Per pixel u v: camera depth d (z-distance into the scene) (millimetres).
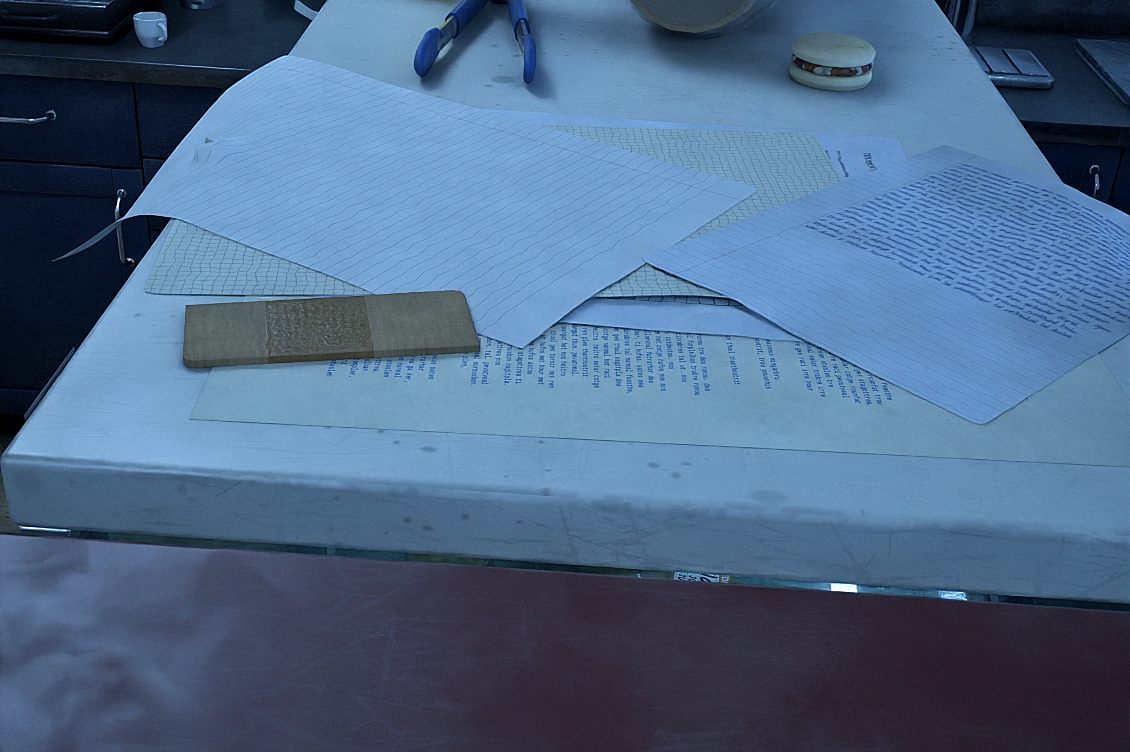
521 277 711
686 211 798
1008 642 488
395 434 583
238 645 466
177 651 462
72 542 509
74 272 2836
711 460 578
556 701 451
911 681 468
